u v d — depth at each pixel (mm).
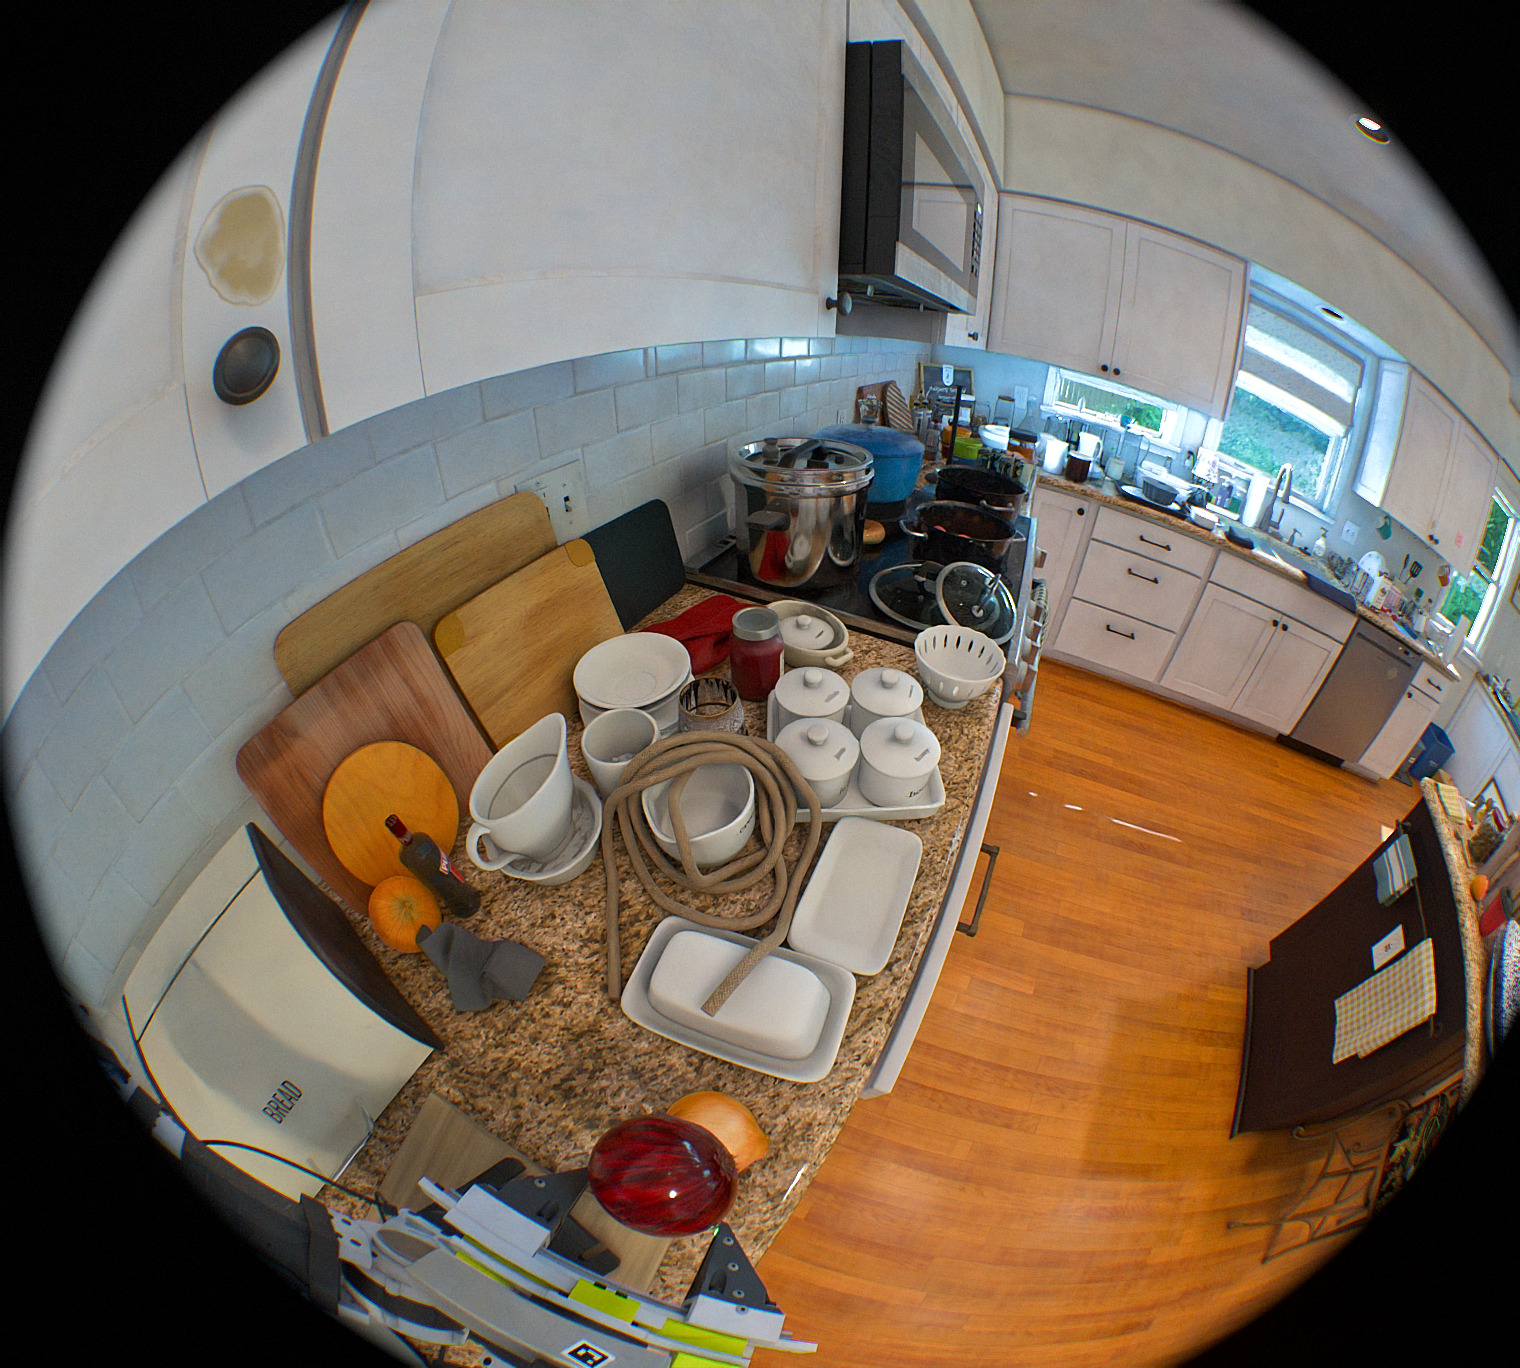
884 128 358
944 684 632
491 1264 61
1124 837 1487
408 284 141
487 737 558
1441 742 1259
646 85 168
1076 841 1493
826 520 800
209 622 234
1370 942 492
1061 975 1123
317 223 76
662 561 865
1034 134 1051
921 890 470
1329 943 662
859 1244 566
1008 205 1355
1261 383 1389
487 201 151
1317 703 1521
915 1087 914
